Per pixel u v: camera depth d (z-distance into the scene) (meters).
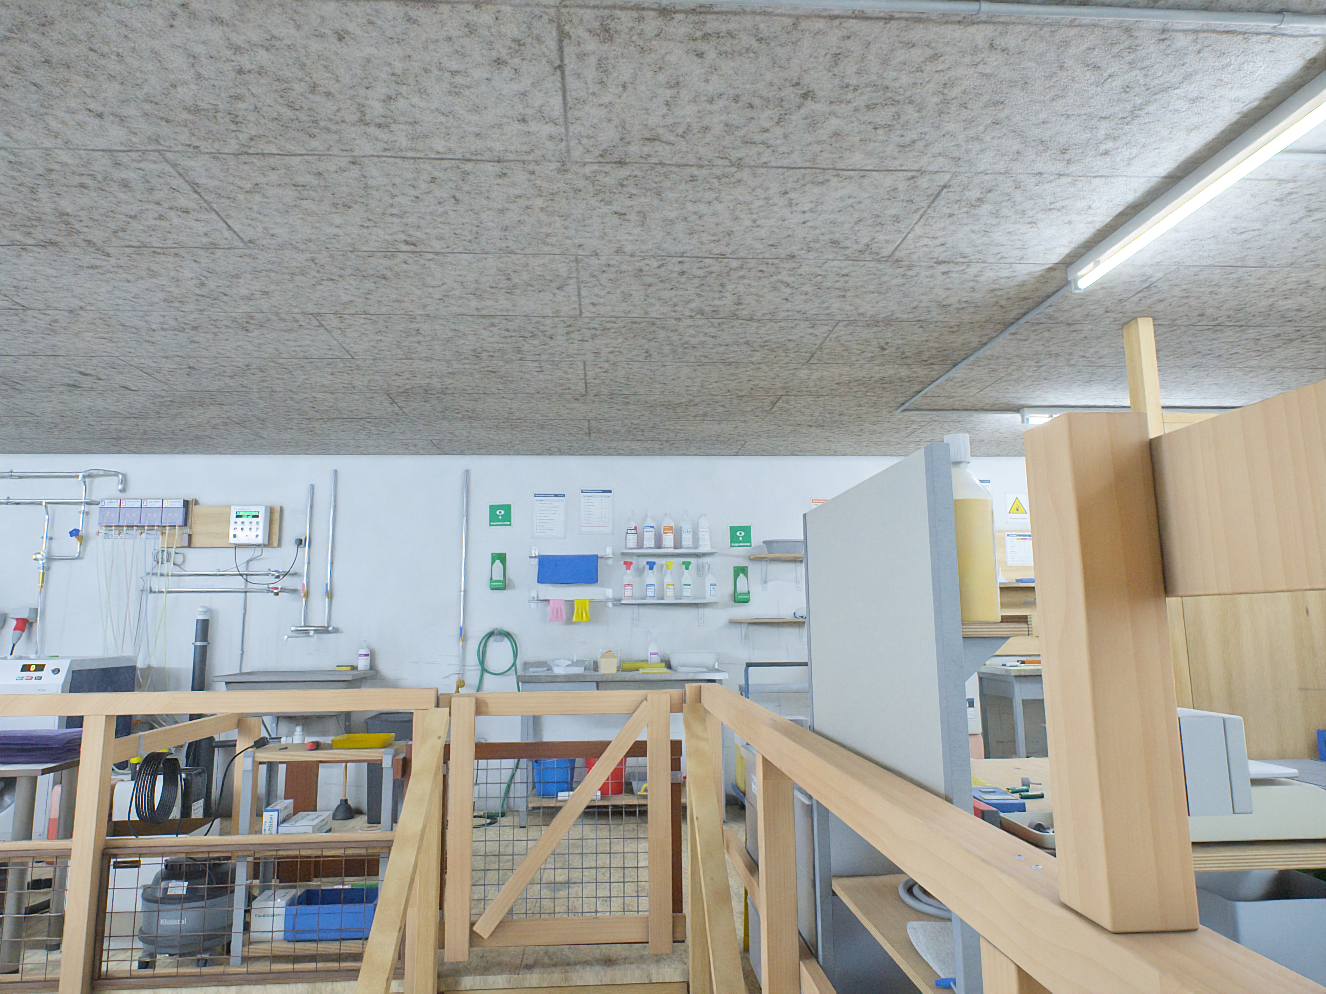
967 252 2.708
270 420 4.803
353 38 1.694
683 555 5.822
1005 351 3.709
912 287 2.987
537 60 1.766
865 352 3.702
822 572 1.782
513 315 3.216
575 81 1.835
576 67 1.789
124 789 4.447
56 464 5.645
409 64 1.774
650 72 1.808
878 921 1.552
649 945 2.890
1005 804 1.293
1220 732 0.613
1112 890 0.589
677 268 2.807
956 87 1.870
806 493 5.947
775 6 1.618
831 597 1.712
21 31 1.664
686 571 5.696
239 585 5.600
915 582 1.250
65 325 3.272
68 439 5.228
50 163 2.136
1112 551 0.628
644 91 1.872
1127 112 1.969
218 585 5.591
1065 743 0.644
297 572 5.637
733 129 2.020
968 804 1.113
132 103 1.896
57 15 1.622
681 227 2.517
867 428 5.158
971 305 3.164
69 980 2.746
